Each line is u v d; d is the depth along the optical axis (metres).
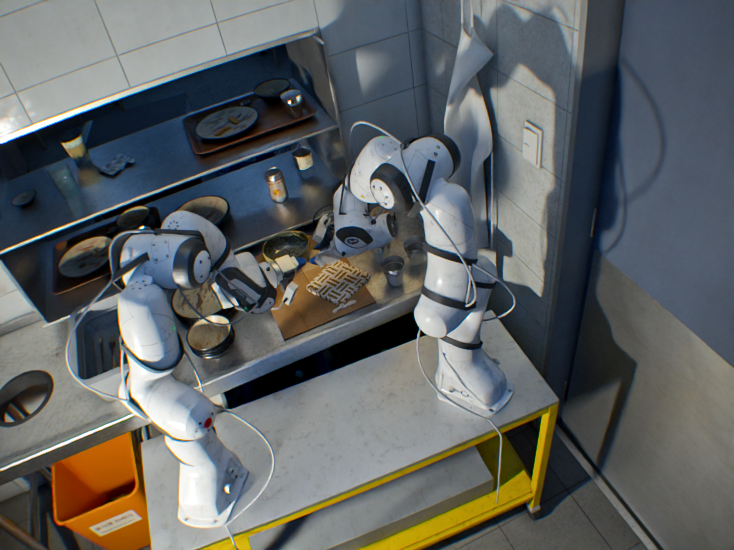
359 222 1.503
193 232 1.170
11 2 1.309
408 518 1.779
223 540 1.341
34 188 1.846
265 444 1.513
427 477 1.851
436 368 1.615
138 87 1.579
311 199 2.060
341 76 1.826
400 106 1.986
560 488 2.072
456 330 1.396
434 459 1.443
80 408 1.571
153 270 1.099
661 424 1.596
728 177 1.064
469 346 1.400
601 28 1.150
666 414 1.556
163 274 1.098
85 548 2.148
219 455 1.373
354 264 1.847
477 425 1.463
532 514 1.965
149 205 2.205
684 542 1.689
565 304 1.744
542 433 1.601
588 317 1.765
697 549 1.631
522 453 2.201
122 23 1.459
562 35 1.215
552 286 1.708
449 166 1.178
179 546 1.331
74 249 2.016
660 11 1.053
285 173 2.218
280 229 1.956
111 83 1.543
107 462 2.175
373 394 1.582
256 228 1.981
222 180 2.254
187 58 1.591
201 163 1.771
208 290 1.808
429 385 1.576
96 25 1.434
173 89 5.458
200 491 1.342
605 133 1.352
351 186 1.334
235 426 1.569
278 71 5.351
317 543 1.739
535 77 1.373
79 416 1.550
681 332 1.373
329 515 1.802
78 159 1.888
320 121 1.853
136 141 1.969
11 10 1.321
